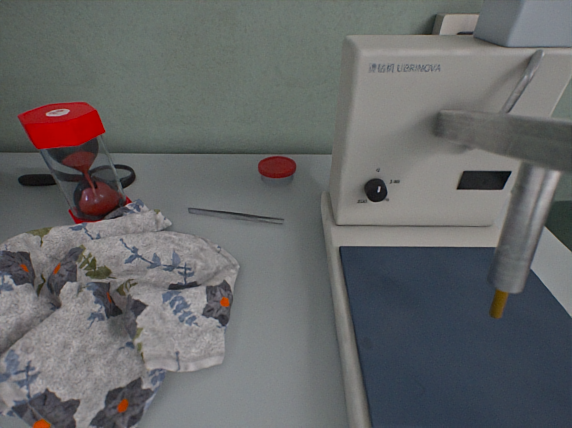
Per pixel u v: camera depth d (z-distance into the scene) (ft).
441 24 1.597
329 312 1.122
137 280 1.071
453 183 1.163
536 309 0.956
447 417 0.722
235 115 2.000
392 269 1.084
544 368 0.813
